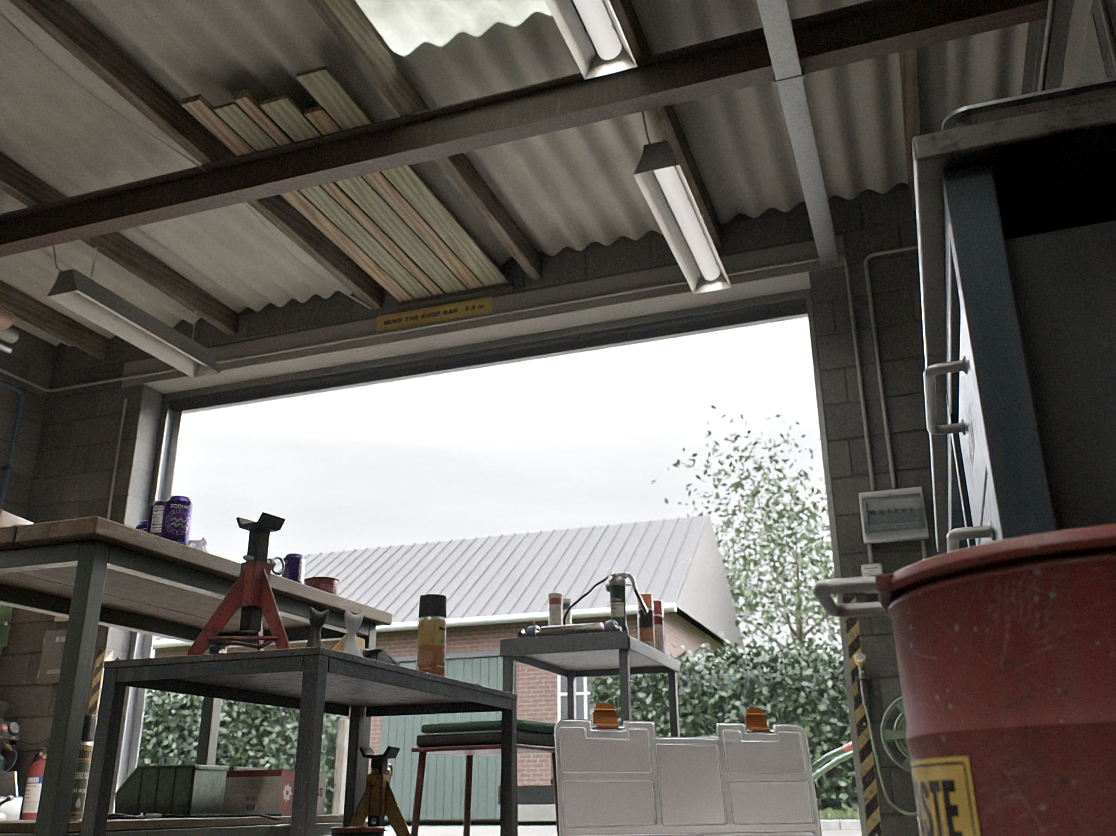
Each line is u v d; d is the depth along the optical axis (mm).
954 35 3984
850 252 5595
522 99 4581
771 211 5847
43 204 5390
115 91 4800
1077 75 3585
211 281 6622
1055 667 565
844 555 5084
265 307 6910
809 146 4563
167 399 7204
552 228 6044
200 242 6096
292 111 4695
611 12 3659
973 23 3924
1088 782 542
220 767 2680
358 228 5649
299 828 1672
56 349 7452
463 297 6352
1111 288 987
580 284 6115
